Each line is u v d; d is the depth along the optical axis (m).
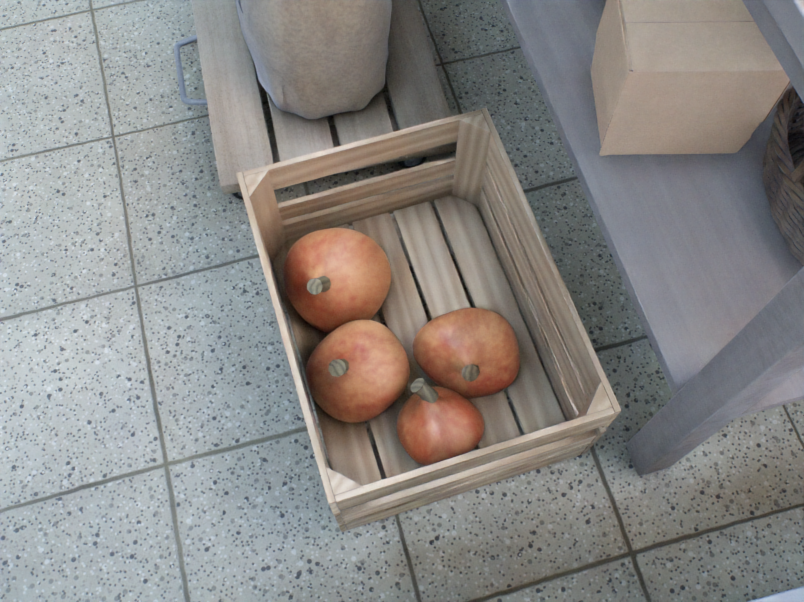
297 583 1.116
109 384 1.235
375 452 1.097
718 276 1.041
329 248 1.086
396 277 1.191
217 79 1.329
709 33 0.981
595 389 0.949
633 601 1.106
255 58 1.222
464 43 1.506
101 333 1.269
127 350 1.257
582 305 1.287
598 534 1.142
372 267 1.096
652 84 0.979
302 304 1.098
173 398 1.225
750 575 1.119
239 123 1.293
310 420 0.909
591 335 1.266
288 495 1.165
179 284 1.304
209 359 1.251
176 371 1.243
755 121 1.048
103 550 1.135
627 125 1.053
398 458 1.081
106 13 1.537
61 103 1.451
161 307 1.287
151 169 1.393
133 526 1.148
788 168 0.998
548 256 0.993
